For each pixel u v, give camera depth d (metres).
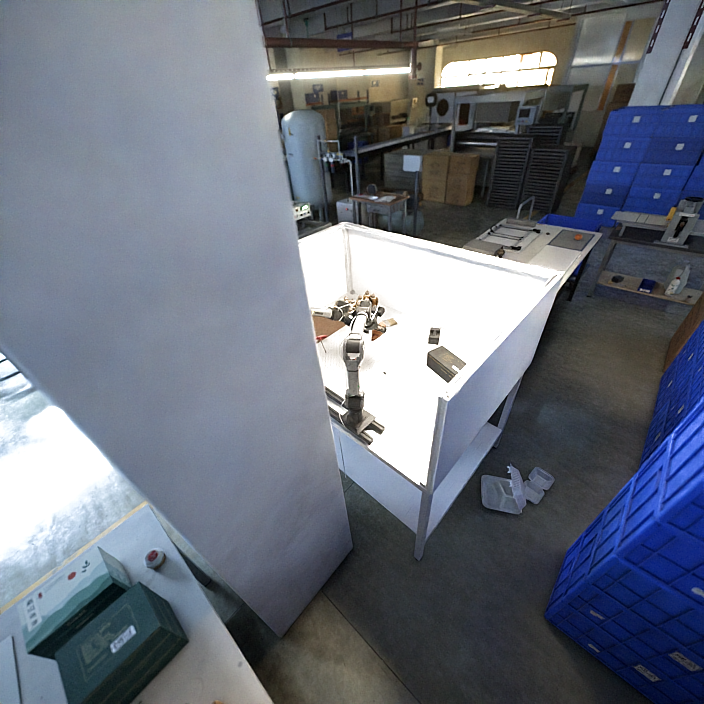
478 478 2.204
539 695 1.419
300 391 0.982
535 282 1.625
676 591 1.011
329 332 2.243
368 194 5.097
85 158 0.441
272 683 1.506
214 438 0.800
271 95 0.592
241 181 0.610
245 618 1.701
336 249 2.383
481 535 1.929
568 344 3.208
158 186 0.515
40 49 0.378
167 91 0.479
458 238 5.531
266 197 0.660
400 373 1.881
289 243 0.745
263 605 1.339
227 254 0.644
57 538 2.091
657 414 2.361
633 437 2.362
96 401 0.568
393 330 2.215
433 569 1.812
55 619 0.974
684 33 4.822
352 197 5.025
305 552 1.446
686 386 2.050
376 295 2.485
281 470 1.066
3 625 1.105
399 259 2.152
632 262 4.430
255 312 0.748
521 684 1.448
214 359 0.714
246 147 0.593
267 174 0.642
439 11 8.392
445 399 0.971
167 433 0.697
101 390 0.567
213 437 0.797
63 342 0.501
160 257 0.556
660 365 2.900
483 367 1.114
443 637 1.588
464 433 1.307
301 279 0.814
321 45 4.330
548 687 1.435
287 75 5.596
